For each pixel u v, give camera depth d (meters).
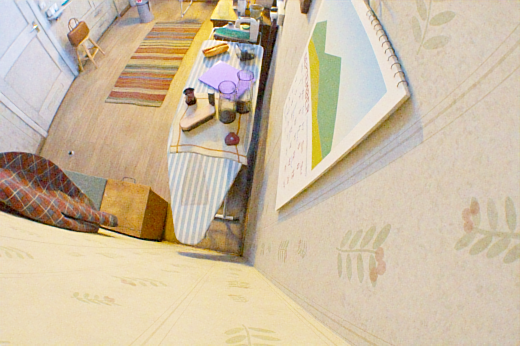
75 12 1.543
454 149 0.070
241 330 0.150
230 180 0.859
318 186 0.272
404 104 0.113
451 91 0.070
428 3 0.069
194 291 0.265
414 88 0.101
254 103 0.978
